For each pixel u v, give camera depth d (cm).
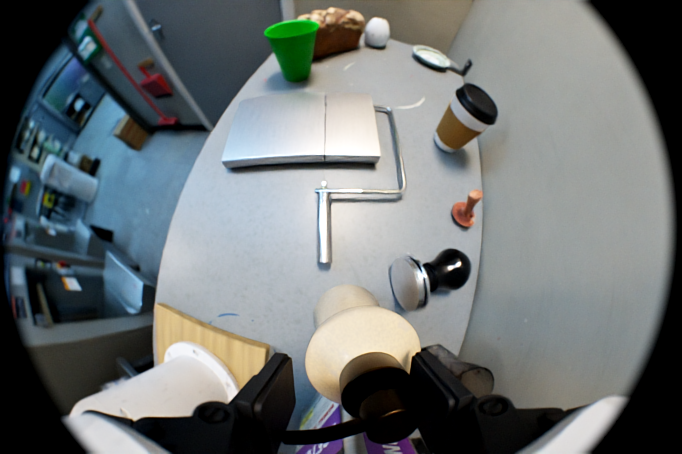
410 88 29.1
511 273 16.7
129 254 100.5
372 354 7.3
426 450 13.2
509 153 19.6
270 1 32.4
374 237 22.8
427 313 21.2
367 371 6.0
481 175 26.6
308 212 23.0
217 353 17.1
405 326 9.2
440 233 23.4
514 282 15.8
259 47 54.4
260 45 53.3
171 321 17.2
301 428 13.9
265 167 24.0
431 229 23.4
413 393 5.8
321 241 19.7
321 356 8.4
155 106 83.2
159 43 37.0
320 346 8.7
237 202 22.9
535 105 13.0
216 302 20.1
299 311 20.6
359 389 5.8
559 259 10.1
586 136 6.2
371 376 6.0
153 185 114.1
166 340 16.5
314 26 19.1
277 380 5.0
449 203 24.4
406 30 39.2
